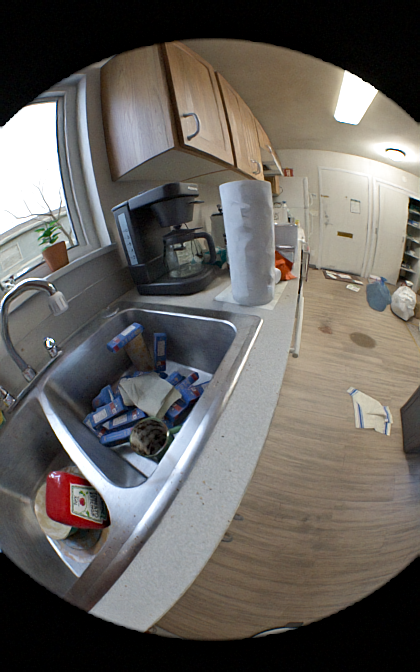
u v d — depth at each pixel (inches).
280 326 13.50
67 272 15.89
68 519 3.49
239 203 10.95
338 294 86.63
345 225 89.26
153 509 5.03
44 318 14.92
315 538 16.58
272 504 25.70
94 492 6.39
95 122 8.55
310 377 49.61
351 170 59.12
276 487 28.57
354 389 41.56
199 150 14.59
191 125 11.52
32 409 10.71
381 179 49.45
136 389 16.77
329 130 32.82
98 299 21.21
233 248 13.90
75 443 7.58
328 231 99.29
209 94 9.94
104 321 19.06
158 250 21.16
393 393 35.95
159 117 9.05
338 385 44.88
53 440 12.43
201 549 3.66
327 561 10.73
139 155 13.38
